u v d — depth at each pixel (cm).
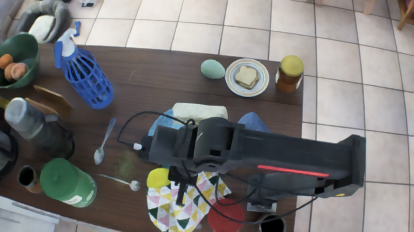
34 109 76.4
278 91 103.4
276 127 98.6
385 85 204.2
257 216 88.2
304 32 224.1
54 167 80.1
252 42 222.2
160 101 104.1
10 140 97.2
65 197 78.0
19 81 99.6
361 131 192.1
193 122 54.6
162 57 110.8
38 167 96.9
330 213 173.4
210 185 88.2
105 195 92.6
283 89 100.9
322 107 200.1
